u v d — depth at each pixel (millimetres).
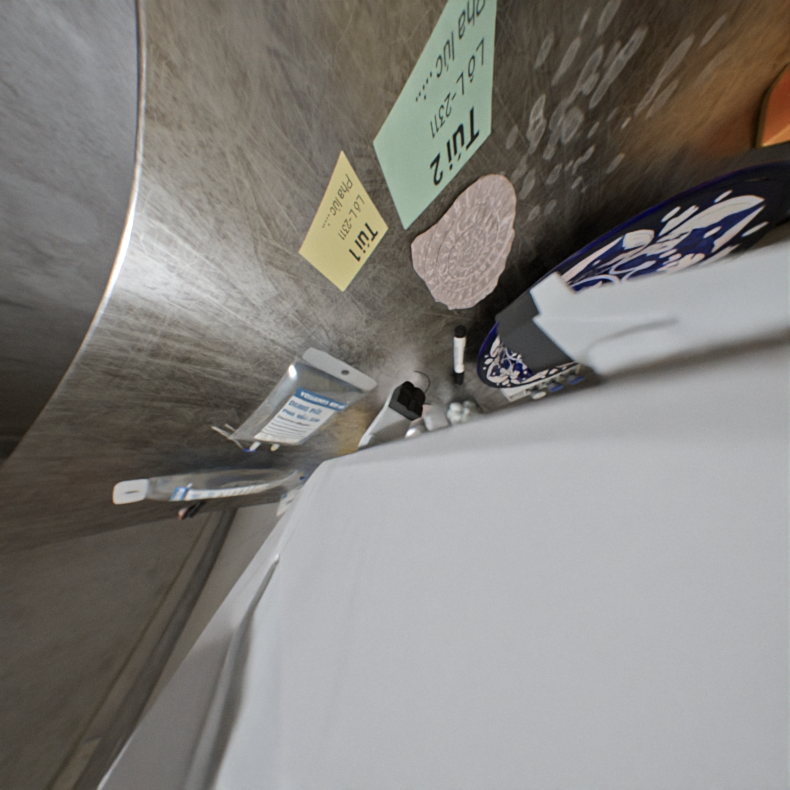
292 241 148
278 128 116
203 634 70
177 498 389
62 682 1201
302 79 110
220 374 230
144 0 100
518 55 121
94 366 201
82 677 1224
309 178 128
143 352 196
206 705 51
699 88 153
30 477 311
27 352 1016
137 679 1143
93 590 1294
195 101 111
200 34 103
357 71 111
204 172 123
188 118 113
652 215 166
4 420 1275
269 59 106
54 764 1164
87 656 1241
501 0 112
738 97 163
